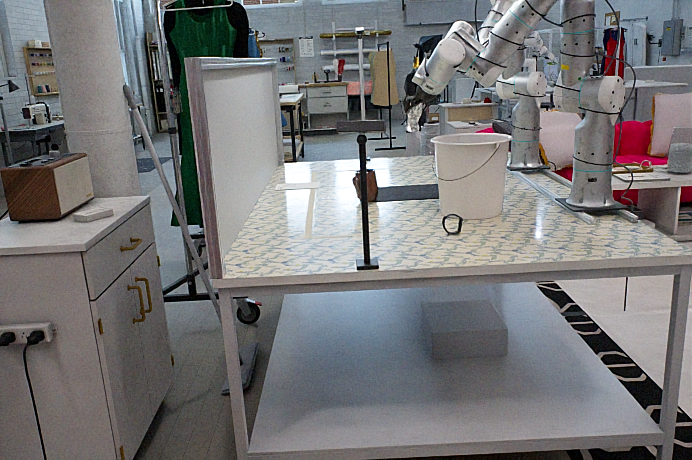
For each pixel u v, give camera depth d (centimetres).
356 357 232.8
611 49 1119.9
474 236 188.8
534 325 251.8
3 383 184.4
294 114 879.1
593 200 204.4
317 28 1300.9
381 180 282.9
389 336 248.8
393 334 250.4
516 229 193.9
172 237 498.5
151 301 228.7
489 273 163.6
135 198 229.2
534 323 253.6
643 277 358.7
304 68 1322.4
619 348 275.6
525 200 230.7
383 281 165.0
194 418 239.4
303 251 183.0
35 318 178.9
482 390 205.4
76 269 175.1
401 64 1323.4
